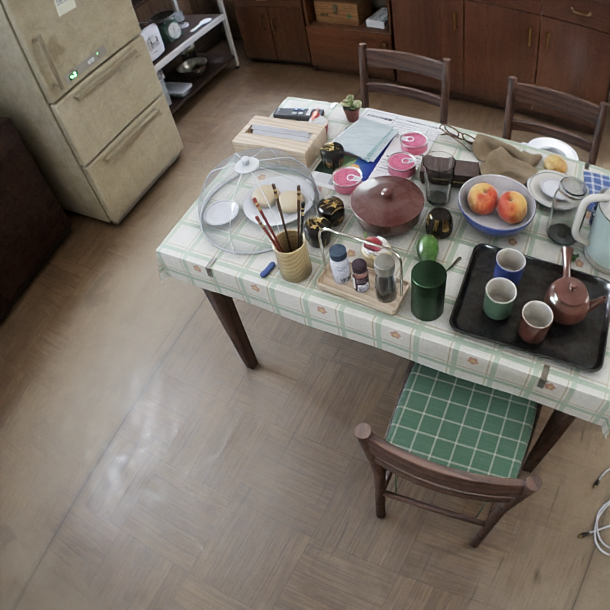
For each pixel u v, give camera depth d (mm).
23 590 1598
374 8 3060
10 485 1876
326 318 1306
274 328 2151
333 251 1216
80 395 2093
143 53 2308
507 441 1248
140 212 2701
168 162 2801
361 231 1387
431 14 2482
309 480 1768
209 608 1536
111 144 2367
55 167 2417
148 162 2654
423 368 1404
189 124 3128
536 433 1731
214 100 3255
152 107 2525
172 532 1711
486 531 1345
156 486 1821
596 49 2140
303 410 1926
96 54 2045
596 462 1621
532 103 1617
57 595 1586
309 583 1556
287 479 1781
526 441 1242
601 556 1423
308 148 1522
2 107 2166
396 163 1481
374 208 1323
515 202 1258
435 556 1549
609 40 2053
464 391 1347
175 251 1445
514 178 1422
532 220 1331
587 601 1344
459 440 1272
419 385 1378
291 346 2091
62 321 2348
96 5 1910
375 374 1968
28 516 1788
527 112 2744
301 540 1647
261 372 2042
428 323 1198
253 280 1343
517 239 1301
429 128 1608
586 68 2265
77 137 2150
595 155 1598
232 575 1600
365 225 1340
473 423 1292
